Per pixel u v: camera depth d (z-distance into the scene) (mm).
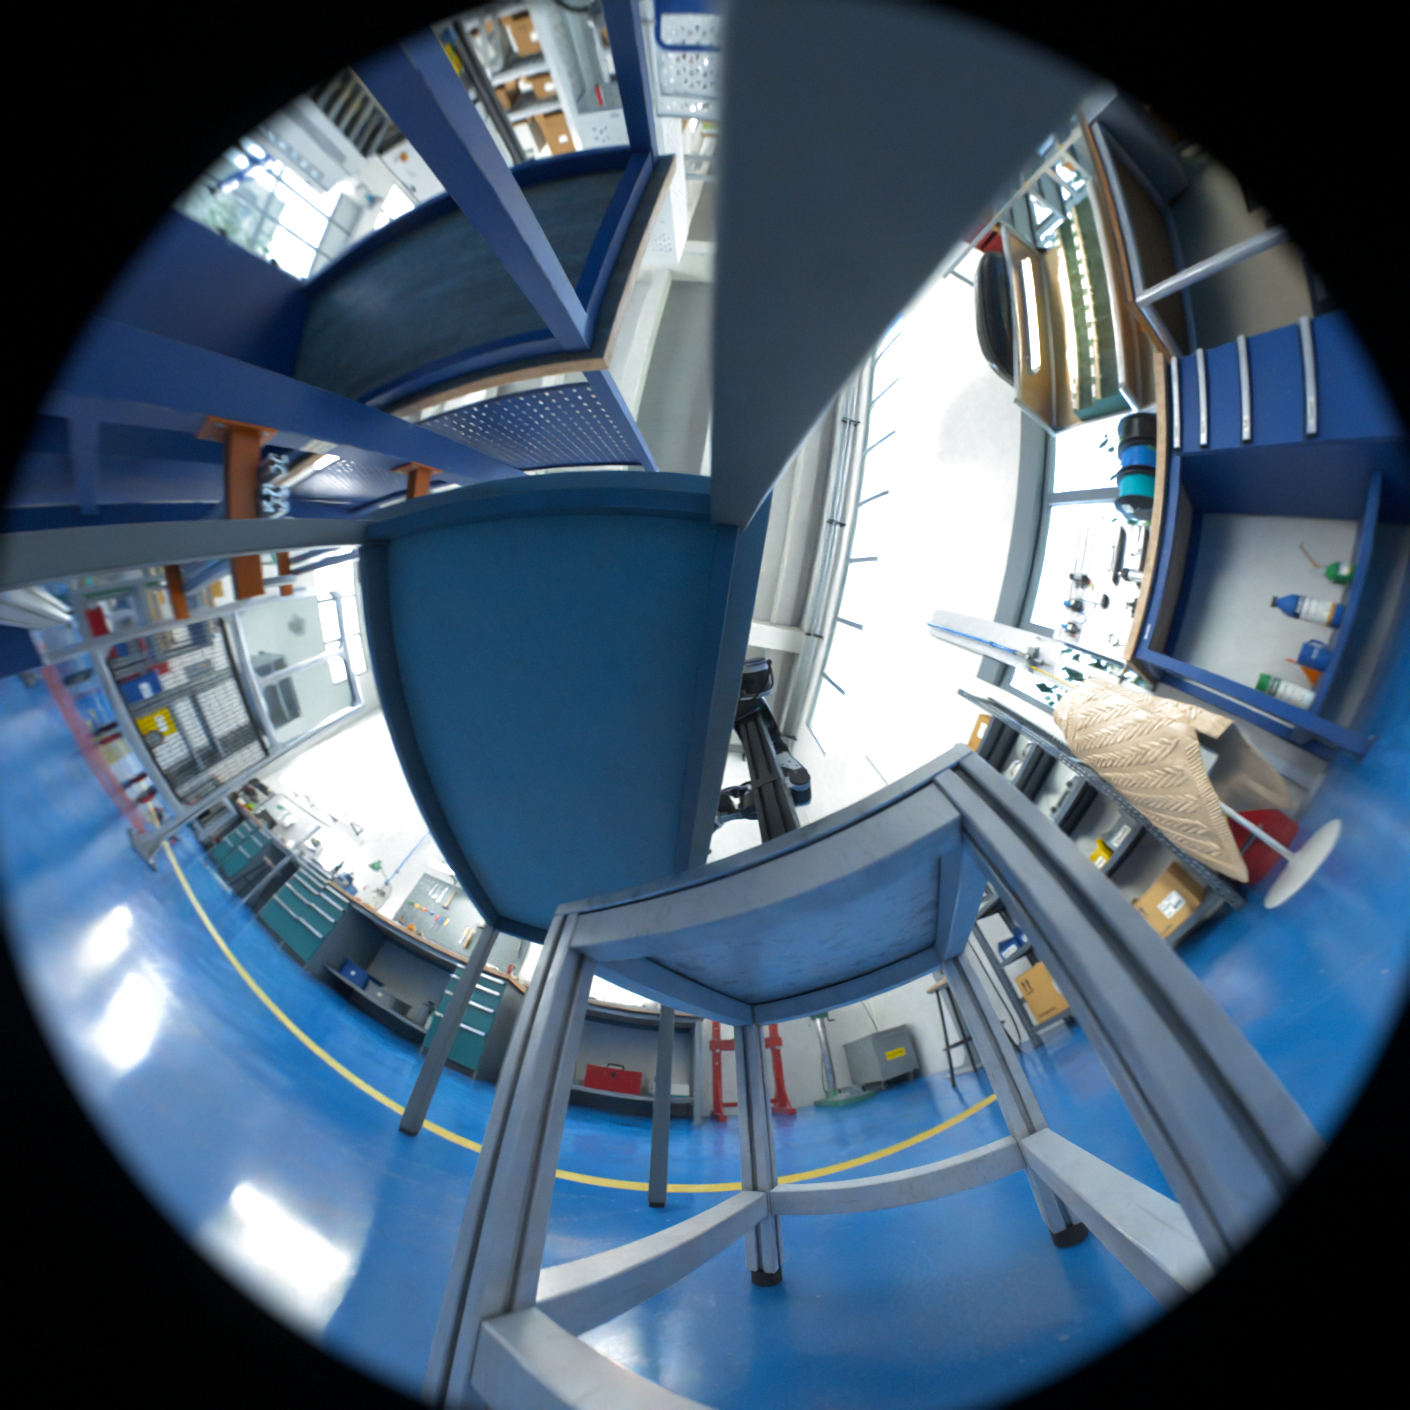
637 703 426
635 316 3465
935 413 1954
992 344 620
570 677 406
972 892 194
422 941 1463
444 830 525
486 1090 662
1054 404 653
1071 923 60
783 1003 373
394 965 1498
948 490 2104
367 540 239
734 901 185
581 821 523
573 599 361
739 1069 291
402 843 2847
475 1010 1218
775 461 115
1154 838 486
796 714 6363
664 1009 597
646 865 576
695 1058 1376
